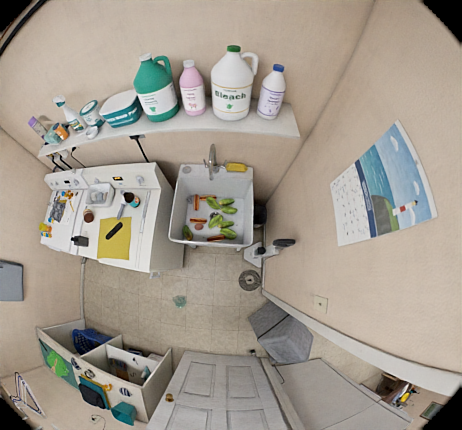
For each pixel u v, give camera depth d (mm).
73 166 1163
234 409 616
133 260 961
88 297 1628
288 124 603
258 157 1121
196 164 1237
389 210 319
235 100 497
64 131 562
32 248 904
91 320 1526
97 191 1103
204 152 1099
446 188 129
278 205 1465
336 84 482
